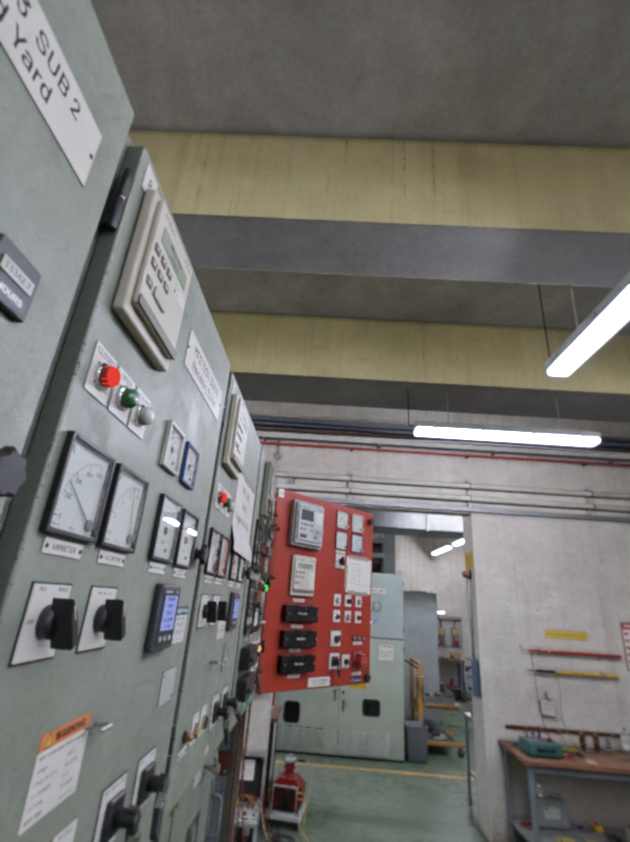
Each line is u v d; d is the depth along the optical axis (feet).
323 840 12.797
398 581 22.545
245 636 5.122
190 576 2.860
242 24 6.628
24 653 1.285
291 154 7.984
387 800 15.778
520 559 16.259
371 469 17.601
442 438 17.831
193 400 2.712
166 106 7.827
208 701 3.551
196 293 2.650
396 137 8.055
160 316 1.938
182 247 2.157
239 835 12.104
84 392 1.528
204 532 3.232
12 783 1.278
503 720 14.394
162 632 2.286
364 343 12.906
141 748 2.217
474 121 7.698
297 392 13.558
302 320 13.229
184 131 8.228
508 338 12.915
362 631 8.067
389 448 17.921
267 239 7.875
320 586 7.593
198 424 2.840
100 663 1.751
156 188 1.996
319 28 6.608
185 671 2.901
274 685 6.531
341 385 12.920
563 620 15.481
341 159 7.922
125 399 1.749
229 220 7.536
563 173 7.731
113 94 1.591
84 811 1.694
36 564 1.327
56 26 1.268
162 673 2.452
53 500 1.356
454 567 39.332
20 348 1.200
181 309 2.190
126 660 1.985
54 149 1.290
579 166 7.790
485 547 16.432
